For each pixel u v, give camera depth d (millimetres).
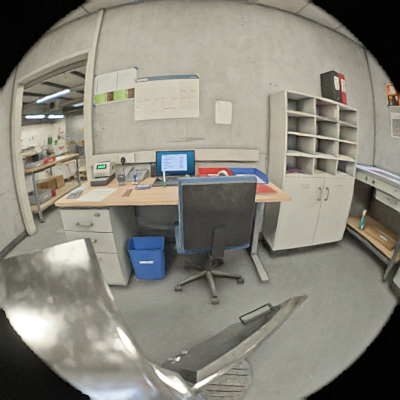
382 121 1633
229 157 1861
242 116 1792
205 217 1104
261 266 1695
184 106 1740
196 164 1918
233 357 424
